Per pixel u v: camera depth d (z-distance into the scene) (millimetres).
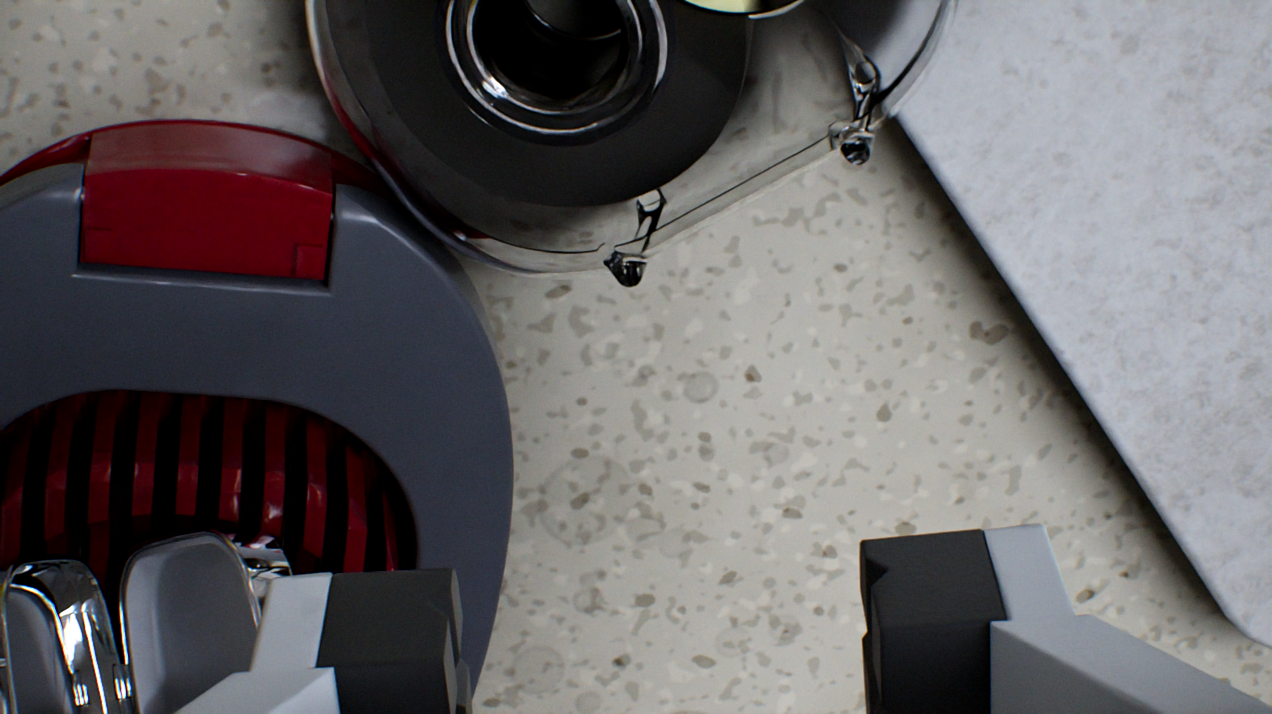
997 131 401
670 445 441
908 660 192
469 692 211
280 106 403
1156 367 425
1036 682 187
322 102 404
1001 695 192
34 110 398
